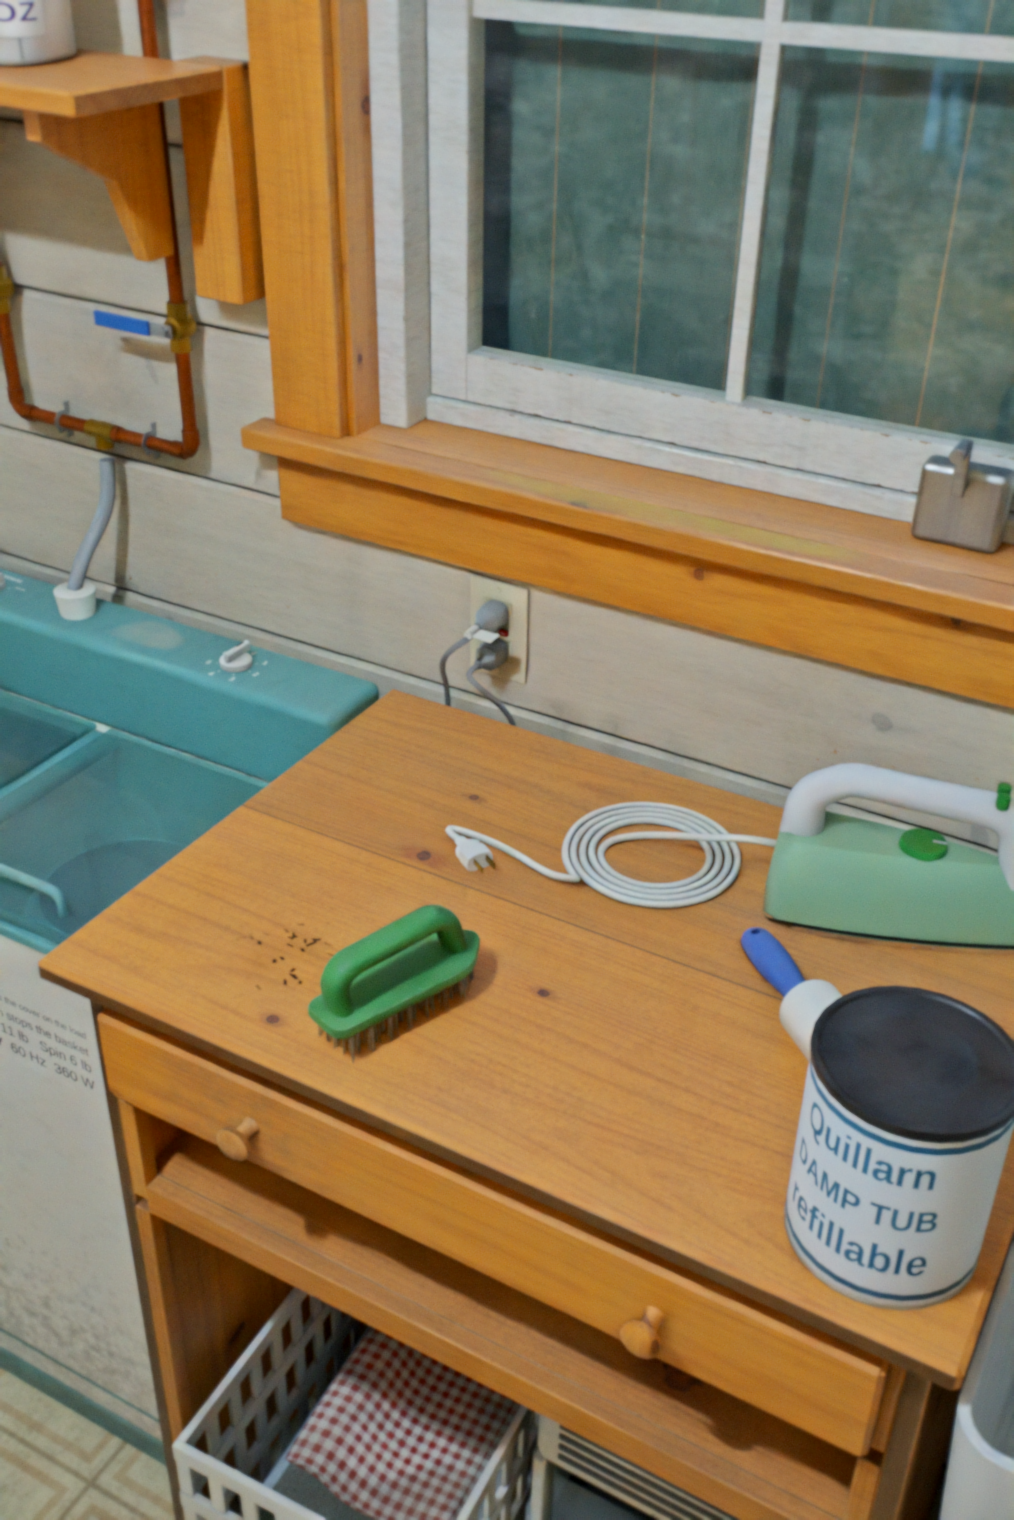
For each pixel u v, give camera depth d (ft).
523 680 5.295
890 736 4.691
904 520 4.628
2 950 4.872
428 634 5.439
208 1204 4.592
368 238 4.929
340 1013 3.787
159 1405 5.298
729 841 4.463
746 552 4.472
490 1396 5.947
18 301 5.682
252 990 4.063
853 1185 3.101
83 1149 5.216
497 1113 3.695
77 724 5.873
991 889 4.189
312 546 5.520
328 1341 6.154
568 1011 4.015
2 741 6.109
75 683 5.787
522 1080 3.793
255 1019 3.966
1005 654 4.320
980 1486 3.159
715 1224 3.419
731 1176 3.540
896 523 4.624
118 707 5.726
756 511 4.686
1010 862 4.148
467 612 5.301
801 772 4.917
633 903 4.401
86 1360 5.985
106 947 4.205
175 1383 5.164
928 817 4.759
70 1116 5.154
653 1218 3.429
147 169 4.799
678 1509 4.937
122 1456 6.095
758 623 4.674
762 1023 3.991
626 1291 3.596
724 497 4.778
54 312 5.617
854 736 4.755
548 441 5.127
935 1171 3.008
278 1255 4.441
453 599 5.305
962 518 4.412
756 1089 3.783
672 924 4.340
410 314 5.064
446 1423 5.844
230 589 5.835
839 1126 3.069
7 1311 6.141
